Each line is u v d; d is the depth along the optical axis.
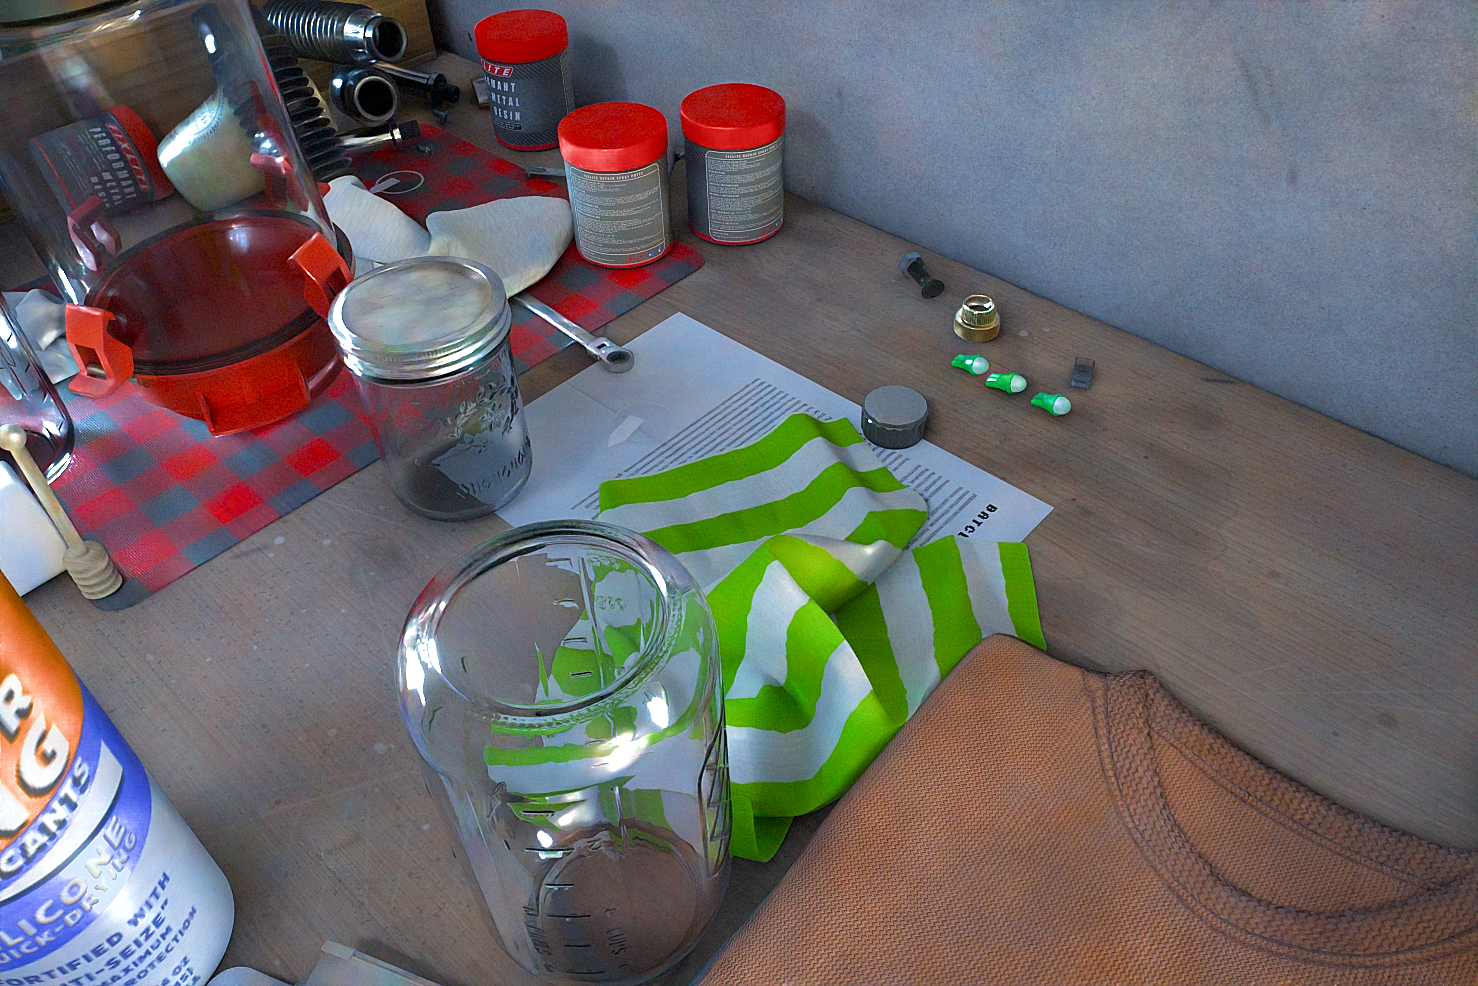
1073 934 0.396
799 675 0.496
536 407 0.681
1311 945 0.394
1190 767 0.458
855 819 0.429
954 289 0.769
